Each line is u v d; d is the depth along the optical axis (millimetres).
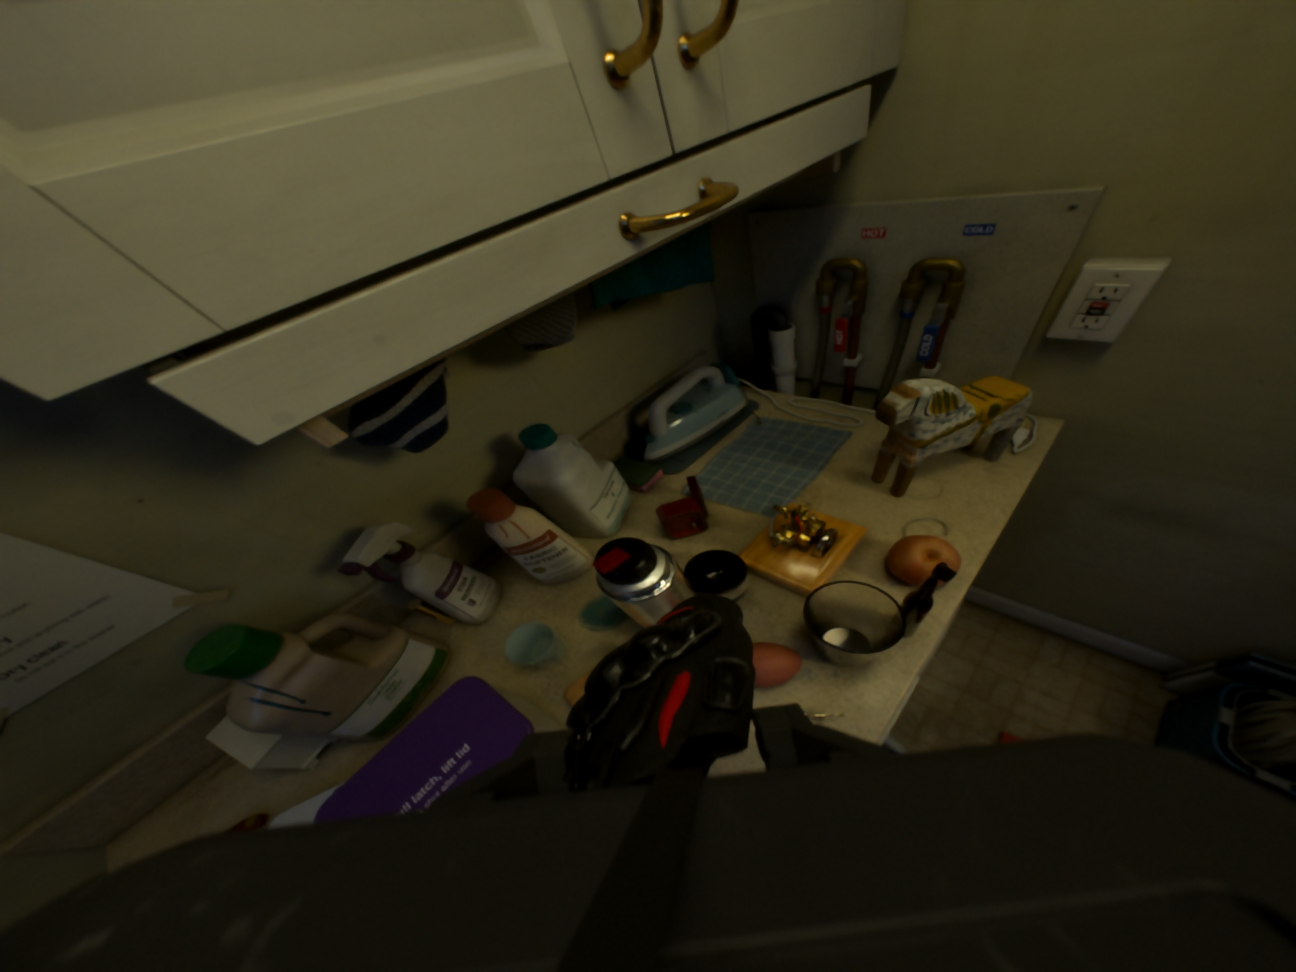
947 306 614
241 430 220
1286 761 792
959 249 594
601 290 555
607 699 159
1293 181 413
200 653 417
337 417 526
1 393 351
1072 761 83
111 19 151
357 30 193
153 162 168
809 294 776
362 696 513
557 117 262
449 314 265
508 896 66
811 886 62
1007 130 487
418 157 224
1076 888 58
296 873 75
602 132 285
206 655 414
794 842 70
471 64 227
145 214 172
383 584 652
